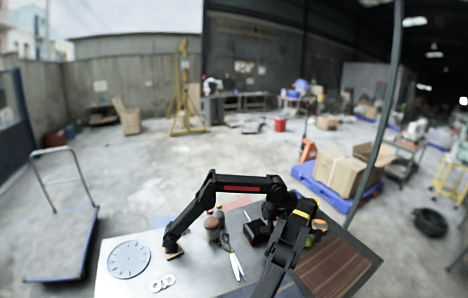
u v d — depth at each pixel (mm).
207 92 6025
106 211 1689
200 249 702
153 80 5467
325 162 2083
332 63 9014
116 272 525
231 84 6858
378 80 7597
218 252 695
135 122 4120
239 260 663
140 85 5319
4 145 1612
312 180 2300
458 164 1578
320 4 7235
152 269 577
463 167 1517
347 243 724
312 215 579
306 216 462
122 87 5050
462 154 1548
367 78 8131
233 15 5780
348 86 9307
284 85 8049
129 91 5210
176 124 5235
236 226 845
